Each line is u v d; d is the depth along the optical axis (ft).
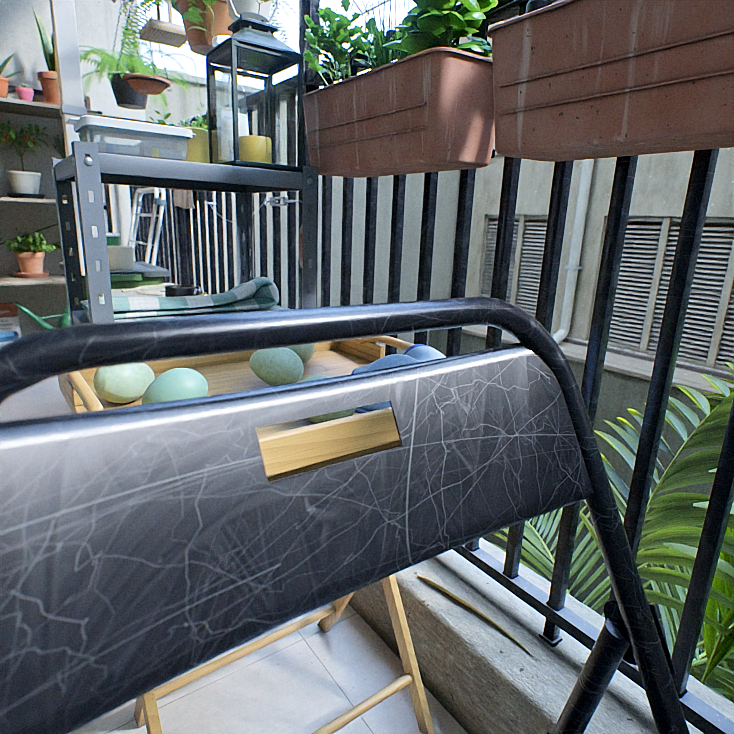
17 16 8.500
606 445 15.274
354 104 2.817
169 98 13.563
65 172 2.809
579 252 16.050
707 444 3.101
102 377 2.078
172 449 0.823
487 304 1.180
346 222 3.997
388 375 1.109
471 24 2.543
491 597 3.201
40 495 0.687
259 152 3.068
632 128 1.672
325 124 3.086
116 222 10.053
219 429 0.882
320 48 2.888
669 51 1.538
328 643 3.521
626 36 1.625
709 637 3.298
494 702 2.722
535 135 1.963
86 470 0.733
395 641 3.447
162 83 7.184
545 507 1.188
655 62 1.575
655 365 2.213
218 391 2.405
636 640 1.192
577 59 1.768
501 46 1.997
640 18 1.582
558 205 2.493
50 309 9.761
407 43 2.440
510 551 3.025
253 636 0.829
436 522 1.073
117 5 9.241
